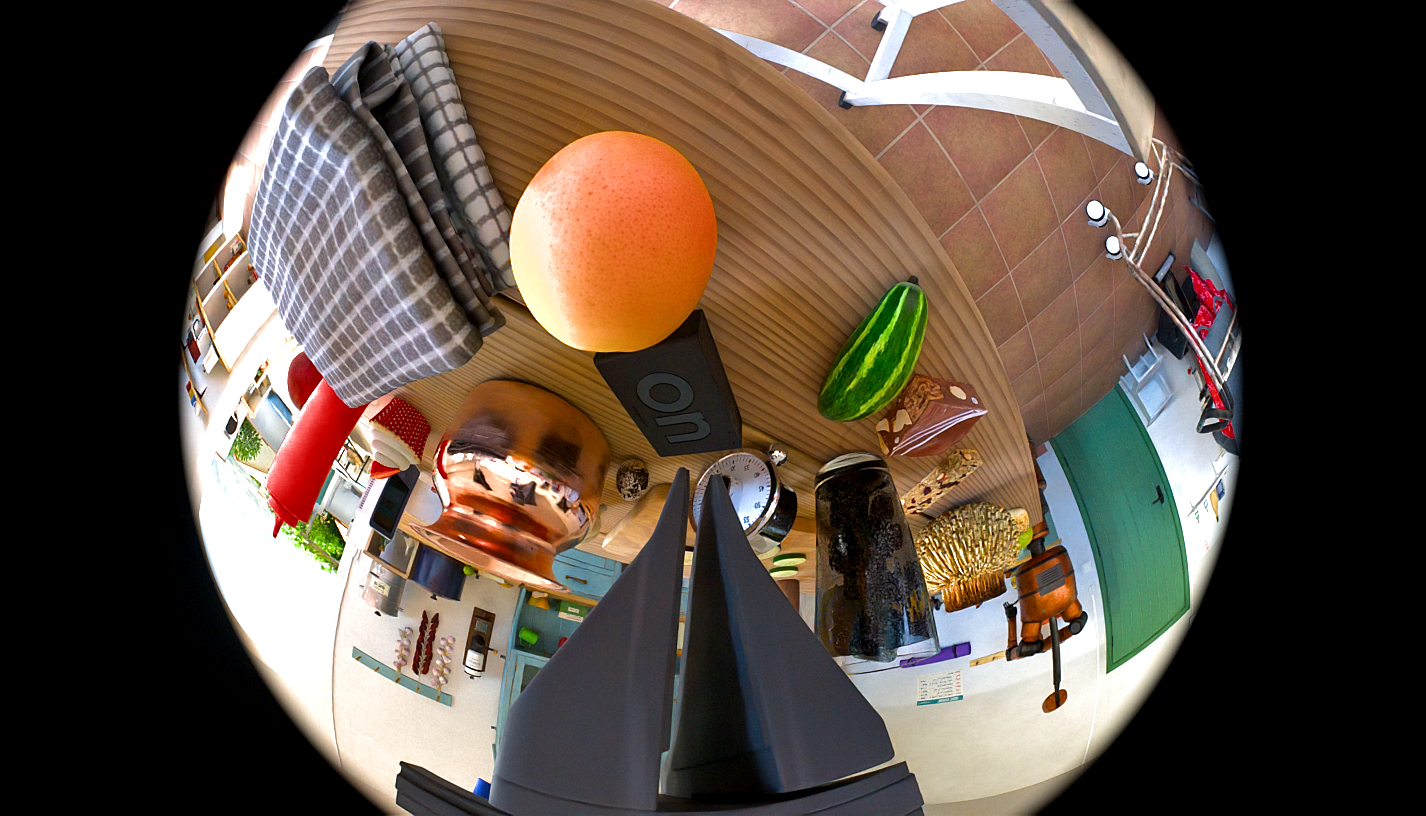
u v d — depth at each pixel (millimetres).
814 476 251
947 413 155
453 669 944
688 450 187
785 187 103
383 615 839
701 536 81
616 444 231
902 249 114
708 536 75
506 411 164
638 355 136
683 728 52
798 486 264
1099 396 1231
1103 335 891
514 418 163
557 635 1466
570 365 175
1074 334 952
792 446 229
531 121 81
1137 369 913
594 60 66
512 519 146
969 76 162
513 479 146
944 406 152
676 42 63
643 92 78
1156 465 591
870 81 408
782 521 185
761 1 381
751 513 184
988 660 1195
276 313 797
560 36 56
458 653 1031
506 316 150
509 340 162
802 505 294
